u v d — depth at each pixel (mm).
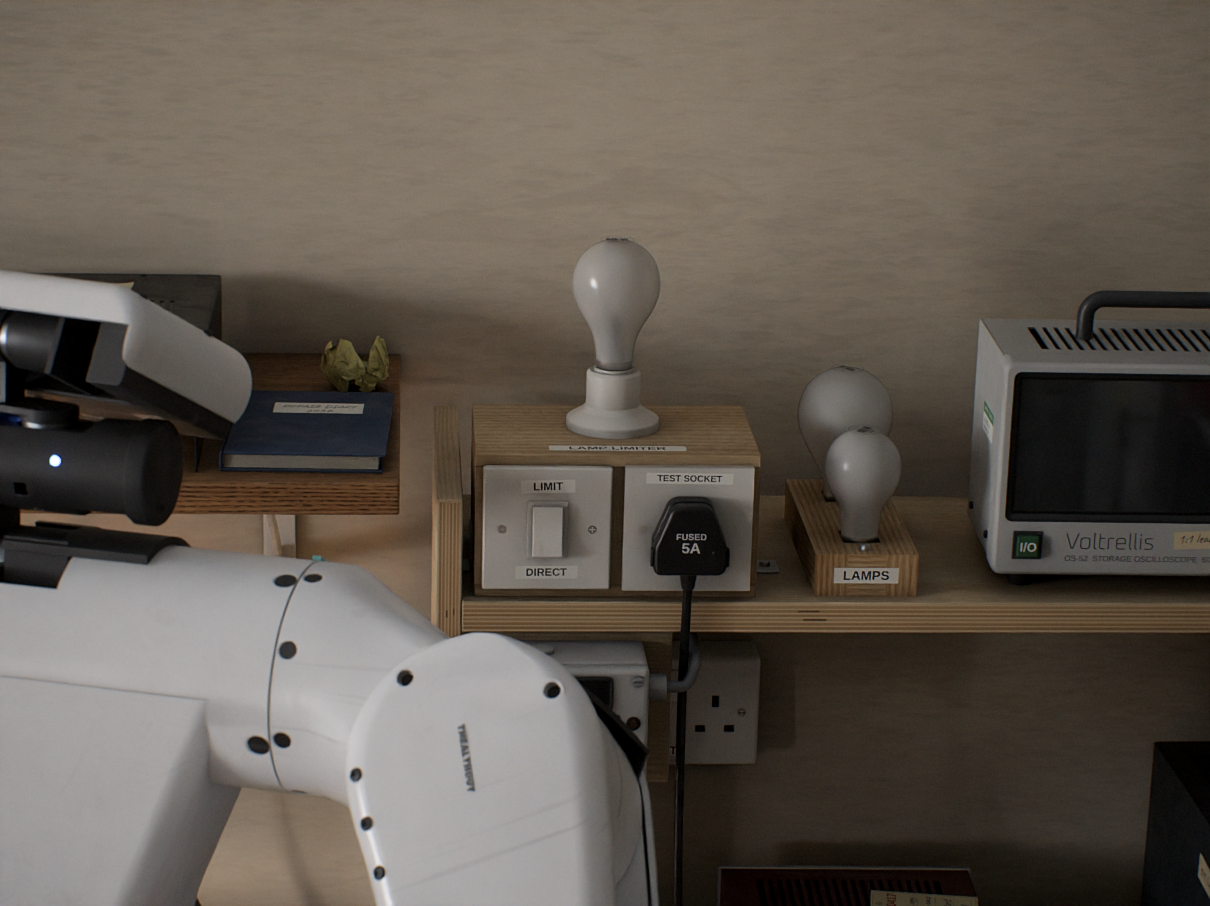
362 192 2176
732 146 2185
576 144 2176
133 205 2168
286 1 2132
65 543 1304
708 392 2238
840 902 2246
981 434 2092
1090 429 2007
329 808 2317
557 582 1997
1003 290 2230
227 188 2169
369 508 1912
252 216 2176
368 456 1924
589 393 2030
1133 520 2024
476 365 2220
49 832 1291
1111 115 2196
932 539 2144
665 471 1979
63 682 1279
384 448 1935
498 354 2219
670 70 2165
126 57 2136
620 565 2004
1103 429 2008
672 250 2204
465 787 1207
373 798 1212
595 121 2172
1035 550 2021
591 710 1217
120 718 1274
